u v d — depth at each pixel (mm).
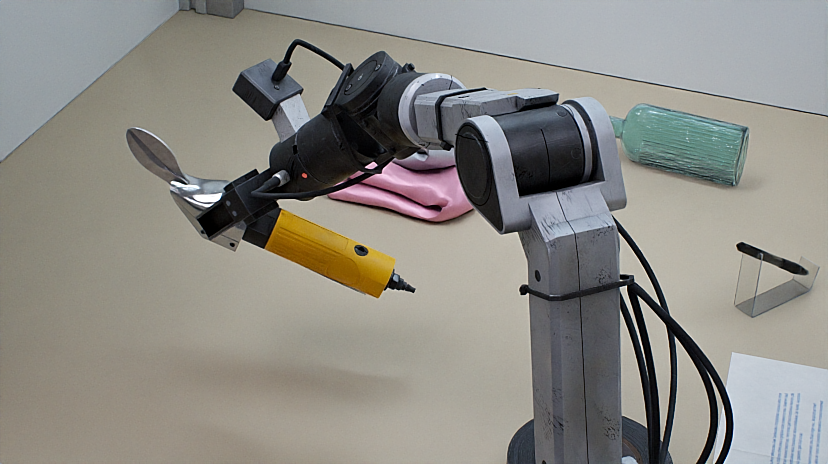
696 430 1423
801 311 1584
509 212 1017
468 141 1040
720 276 1632
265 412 1425
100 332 1519
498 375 1481
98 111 1887
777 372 1498
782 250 1677
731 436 1034
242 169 1784
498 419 1427
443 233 1685
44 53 1824
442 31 2057
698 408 1449
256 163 1796
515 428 1417
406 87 1197
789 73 1923
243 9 2139
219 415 1420
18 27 1759
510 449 1319
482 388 1464
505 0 2004
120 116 1878
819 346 1535
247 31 2083
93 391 1443
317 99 1930
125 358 1486
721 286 1617
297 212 1711
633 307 1041
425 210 1700
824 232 1710
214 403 1434
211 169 1782
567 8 1980
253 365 1483
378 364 1490
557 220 1019
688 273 1635
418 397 1450
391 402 1443
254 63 2005
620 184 1046
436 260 1641
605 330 1039
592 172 1051
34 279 1590
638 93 1969
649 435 1121
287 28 2094
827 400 1465
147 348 1500
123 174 1767
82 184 1746
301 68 1998
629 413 1440
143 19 2041
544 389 1054
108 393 1441
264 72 1345
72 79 1898
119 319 1537
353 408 1434
